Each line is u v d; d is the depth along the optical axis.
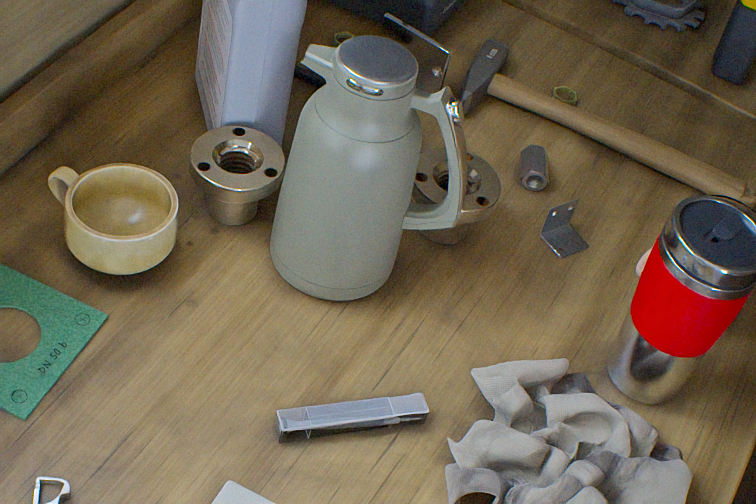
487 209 0.994
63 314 0.955
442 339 0.980
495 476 0.857
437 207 0.925
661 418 0.952
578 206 1.093
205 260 1.007
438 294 1.009
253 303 0.984
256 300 0.986
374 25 1.230
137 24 1.110
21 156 1.058
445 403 0.941
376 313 0.990
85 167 1.061
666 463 0.880
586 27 1.275
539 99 1.149
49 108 1.055
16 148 1.043
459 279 1.021
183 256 1.007
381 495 0.885
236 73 0.980
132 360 0.938
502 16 1.267
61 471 0.873
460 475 0.858
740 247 0.834
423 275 1.020
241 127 1.019
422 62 1.134
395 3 1.191
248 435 0.906
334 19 1.229
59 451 0.883
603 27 1.280
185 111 1.118
